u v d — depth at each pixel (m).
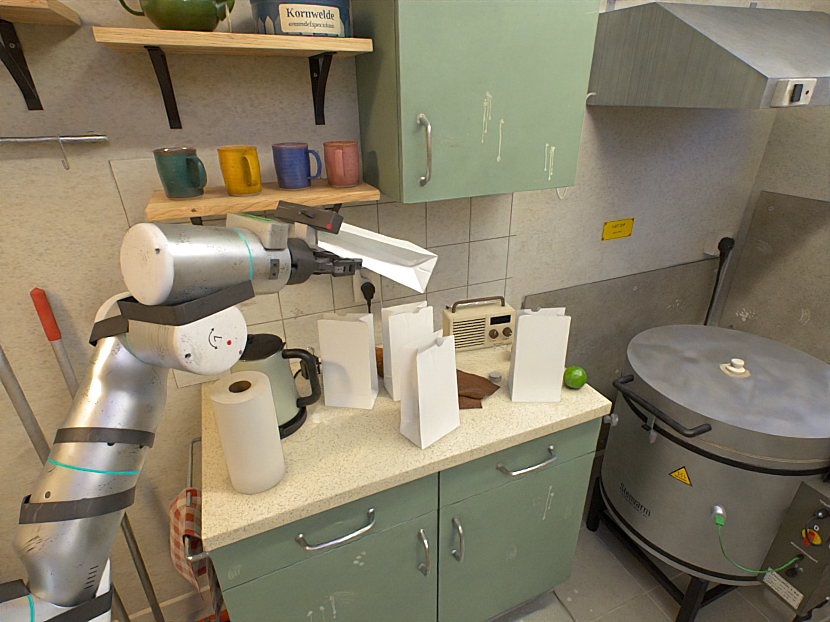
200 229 0.575
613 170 1.604
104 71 0.956
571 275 1.727
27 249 1.024
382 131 1.047
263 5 0.883
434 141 0.986
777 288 1.897
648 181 1.692
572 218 1.617
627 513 1.562
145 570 1.392
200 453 1.397
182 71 1.006
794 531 1.275
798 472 1.215
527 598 1.493
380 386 1.284
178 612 1.593
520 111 1.039
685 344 1.588
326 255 0.767
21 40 0.891
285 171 1.033
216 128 1.074
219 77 1.037
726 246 1.908
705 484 1.312
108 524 0.583
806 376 1.411
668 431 1.342
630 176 1.647
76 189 1.015
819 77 1.043
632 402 1.467
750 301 2.005
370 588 1.146
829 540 1.167
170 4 0.814
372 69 1.033
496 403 1.211
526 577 1.437
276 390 1.059
